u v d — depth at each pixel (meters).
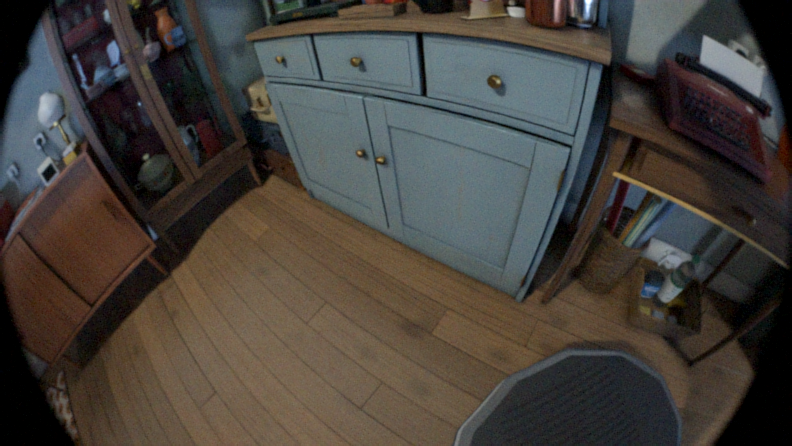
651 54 0.555
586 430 0.415
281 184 1.599
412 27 0.527
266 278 1.147
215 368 0.856
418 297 1.022
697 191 0.365
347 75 0.750
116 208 0.875
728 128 0.327
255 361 0.883
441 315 0.960
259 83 1.350
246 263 1.215
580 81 0.411
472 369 0.807
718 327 0.606
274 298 1.074
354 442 0.673
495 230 0.775
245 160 1.449
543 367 0.556
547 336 0.837
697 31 0.395
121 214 0.903
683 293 0.740
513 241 0.746
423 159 0.775
